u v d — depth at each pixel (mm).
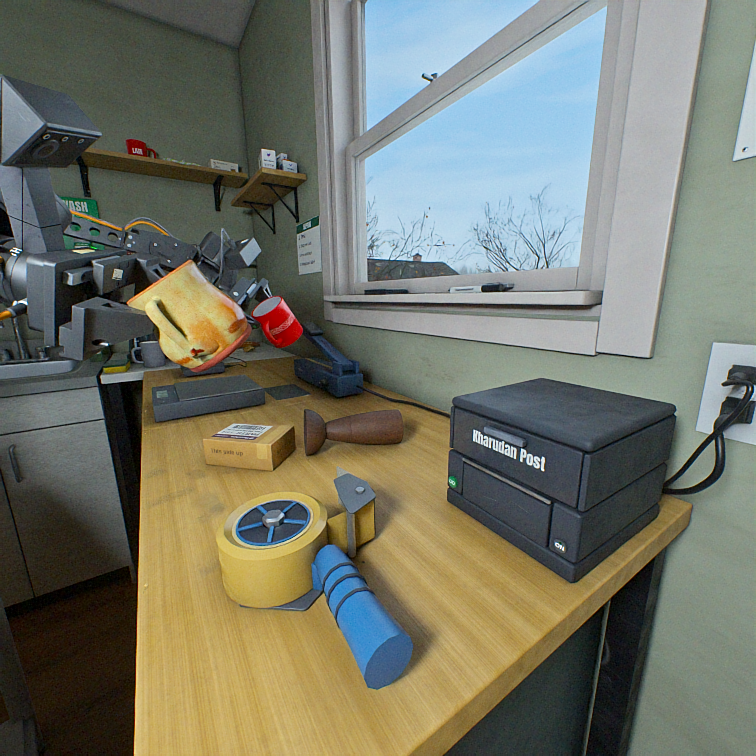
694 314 443
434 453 609
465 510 435
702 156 419
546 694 459
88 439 1291
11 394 1143
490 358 721
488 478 396
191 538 401
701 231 428
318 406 877
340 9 1080
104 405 1339
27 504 1231
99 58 1574
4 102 226
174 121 1758
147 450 635
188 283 307
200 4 1566
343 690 244
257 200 1617
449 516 435
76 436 1271
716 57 398
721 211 411
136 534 1442
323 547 335
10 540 1223
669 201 437
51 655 1185
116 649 1202
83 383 1238
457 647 273
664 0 417
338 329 1286
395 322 956
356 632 241
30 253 288
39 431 1213
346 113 1147
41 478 1239
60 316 282
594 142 547
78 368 1385
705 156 416
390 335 1012
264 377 1202
